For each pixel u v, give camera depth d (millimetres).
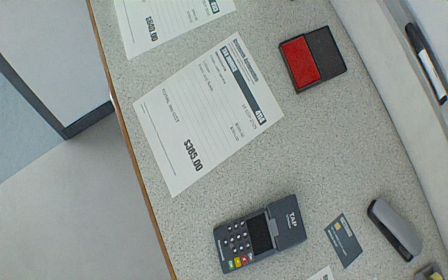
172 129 832
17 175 1773
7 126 1851
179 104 848
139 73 873
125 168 1769
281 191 789
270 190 790
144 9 921
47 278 1629
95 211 1716
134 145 826
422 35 593
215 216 779
